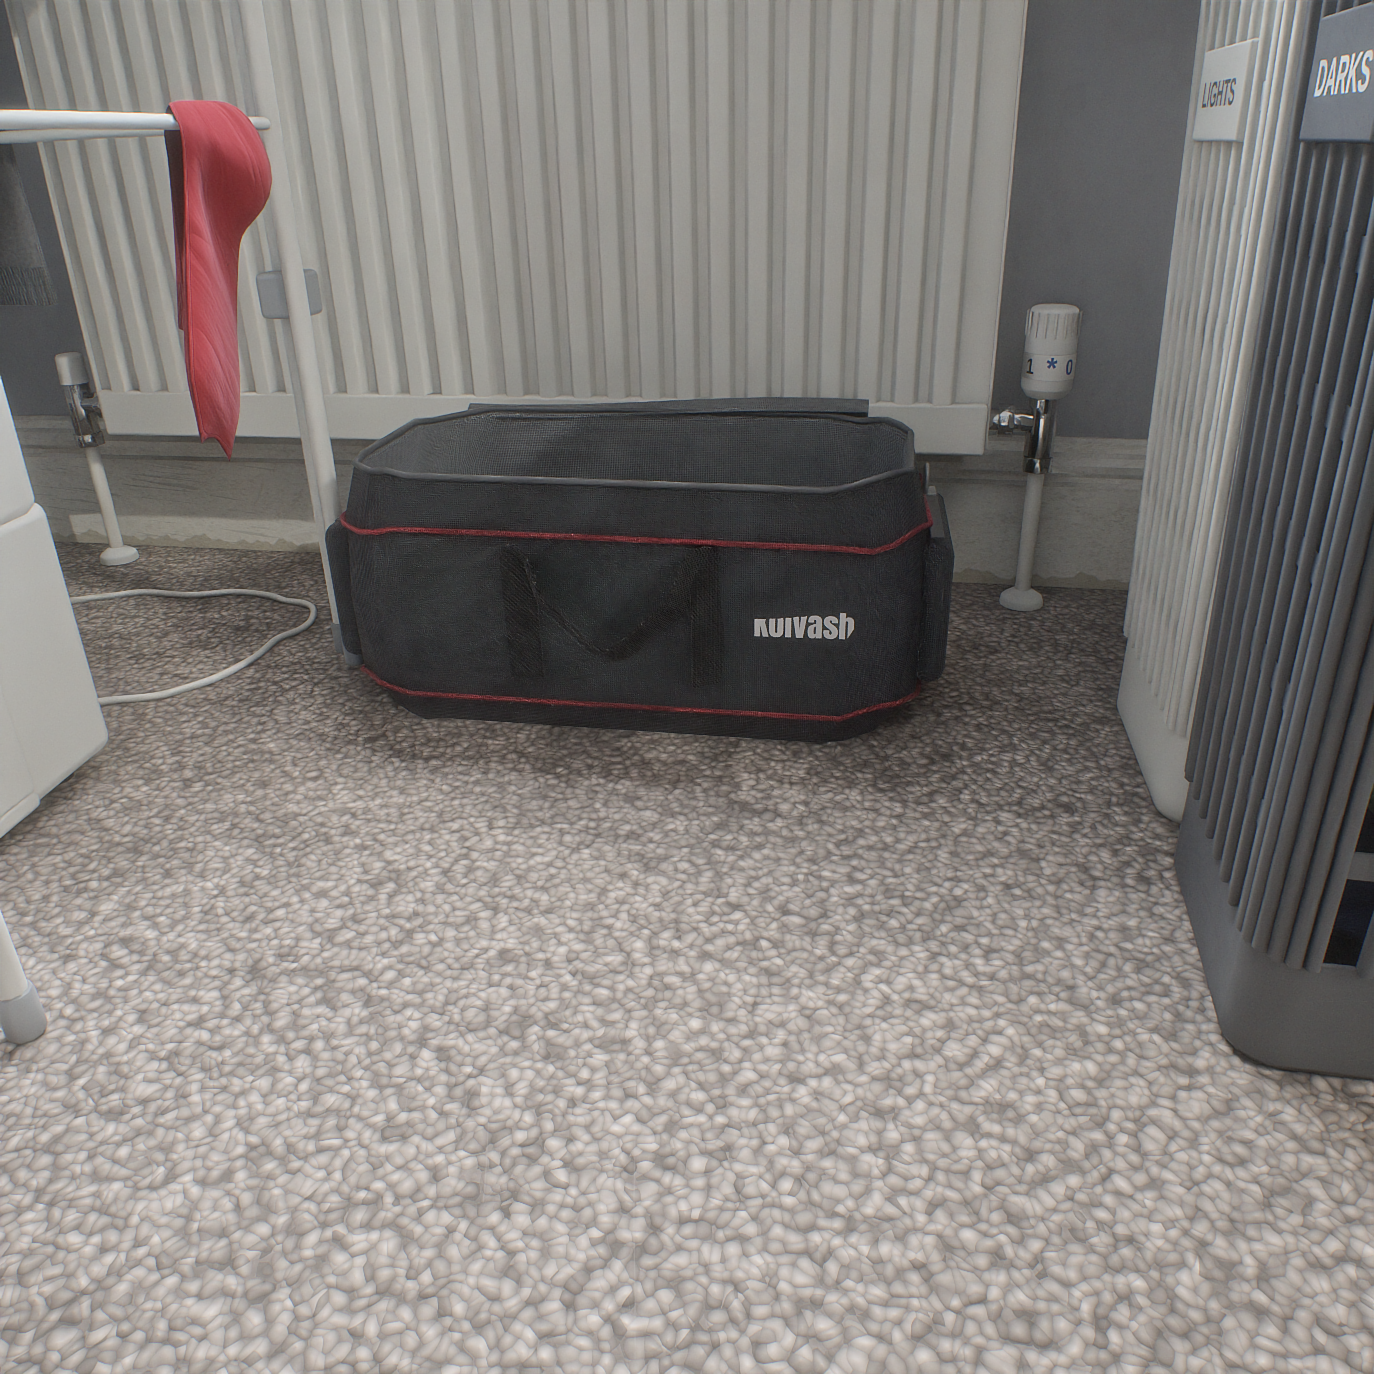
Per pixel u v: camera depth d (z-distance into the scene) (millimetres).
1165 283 997
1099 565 1102
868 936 637
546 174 960
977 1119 515
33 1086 544
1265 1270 441
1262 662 527
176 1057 561
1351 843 468
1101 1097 525
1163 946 622
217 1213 476
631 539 784
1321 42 461
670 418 966
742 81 902
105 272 1077
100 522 1301
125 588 1174
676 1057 555
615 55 909
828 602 785
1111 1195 476
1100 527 1086
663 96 918
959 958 618
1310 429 463
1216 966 571
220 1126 520
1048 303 1023
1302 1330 418
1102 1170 487
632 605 806
